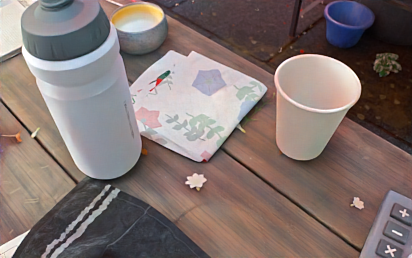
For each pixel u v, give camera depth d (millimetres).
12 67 514
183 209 368
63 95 286
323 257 333
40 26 254
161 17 537
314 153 387
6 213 367
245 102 444
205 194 378
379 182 382
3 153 416
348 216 358
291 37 1850
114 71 300
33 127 441
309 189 379
